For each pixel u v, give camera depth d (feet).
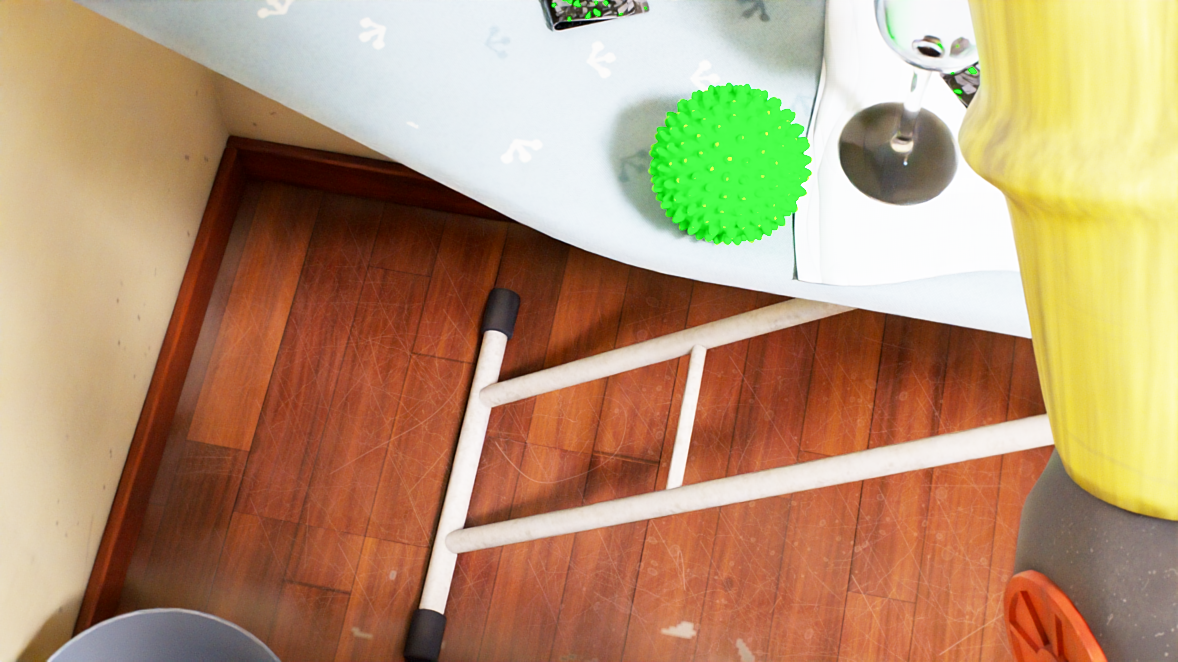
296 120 5.853
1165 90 1.017
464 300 6.001
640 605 5.579
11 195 4.324
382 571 5.619
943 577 5.618
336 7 3.019
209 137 5.815
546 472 5.756
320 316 5.975
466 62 2.975
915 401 5.860
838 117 2.924
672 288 6.022
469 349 5.929
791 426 5.823
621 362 5.286
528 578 5.613
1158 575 1.154
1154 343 1.094
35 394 4.708
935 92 2.950
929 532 5.678
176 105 5.430
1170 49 1.005
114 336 5.247
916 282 2.816
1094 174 1.046
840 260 2.819
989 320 2.821
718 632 5.545
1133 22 1.008
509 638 5.534
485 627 5.548
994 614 5.570
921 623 5.558
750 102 2.668
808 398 5.863
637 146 2.911
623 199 2.871
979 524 5.690
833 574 5.622
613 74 2.967
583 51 2.985
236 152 5.991
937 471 5.762
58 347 4.815
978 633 5.545
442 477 5.747
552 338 5.946
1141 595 1.162
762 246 2.838
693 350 5.065
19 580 4.820
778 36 2.998
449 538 5.544
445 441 5.797
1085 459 1.188
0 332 4.405
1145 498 1.154
